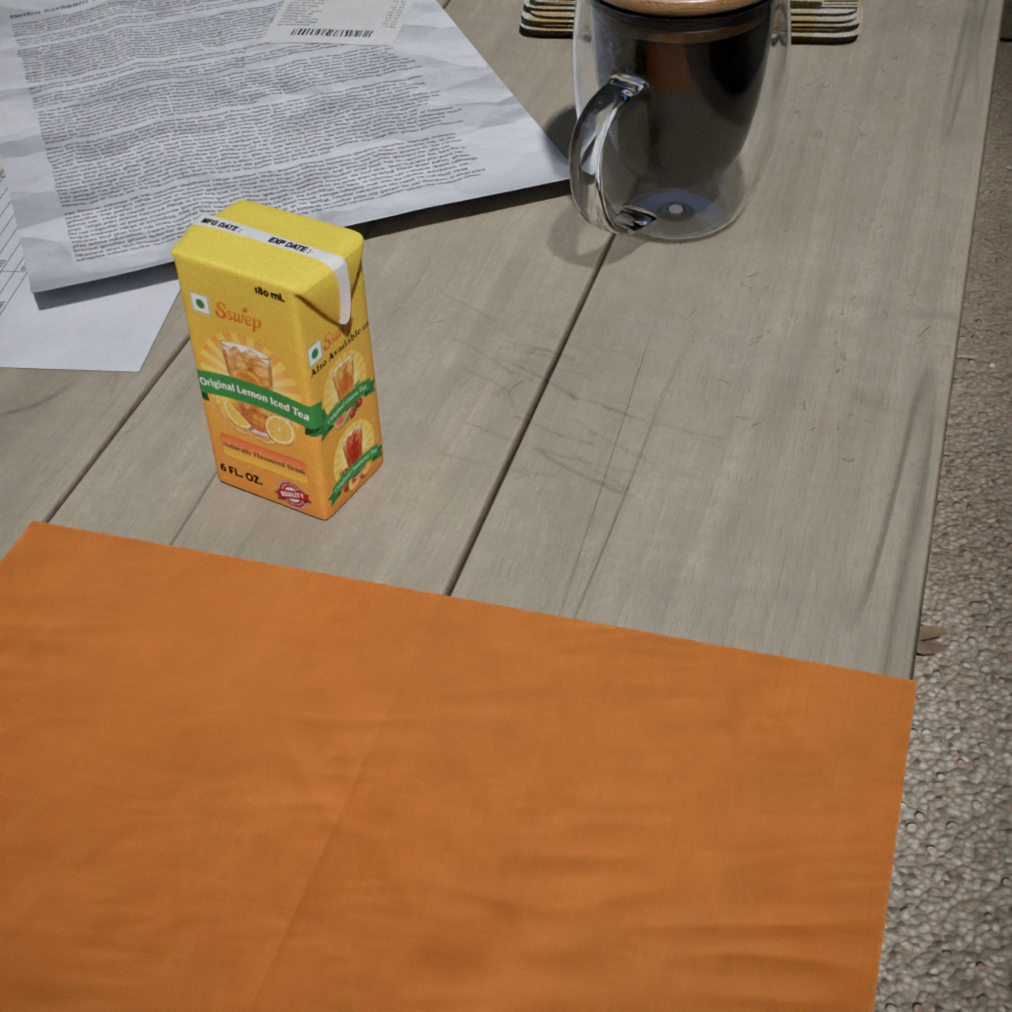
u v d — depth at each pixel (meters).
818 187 0.738
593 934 0.432
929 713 1.445
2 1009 0.423
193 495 0.588
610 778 0.473
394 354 0.651
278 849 0.459
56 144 0.807
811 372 0.627
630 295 0.676
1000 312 1.931
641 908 0.437
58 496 0.593
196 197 0.754
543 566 0.548
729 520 0.562
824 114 0.794
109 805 0.475
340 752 0.486
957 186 0.733
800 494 0.571
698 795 0.467
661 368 0.634
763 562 0.544
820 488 0.573
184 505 0.584
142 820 0.470
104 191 0.768
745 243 0.704
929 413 0.603
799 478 0.577
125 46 0.891
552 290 0.682
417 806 0.469
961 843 1.334
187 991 0.425
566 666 0.509
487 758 0.482
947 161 0.751
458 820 0.464
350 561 0.555
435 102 0.824
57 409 0.634
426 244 0.717
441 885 0.447
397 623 0.528
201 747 0.491
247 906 0.445
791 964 0.422
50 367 0.656
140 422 0.624
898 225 0.709
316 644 0.523
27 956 0.436
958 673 1.481
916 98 0.802
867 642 0.513
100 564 0.559
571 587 0.539
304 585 0.545
